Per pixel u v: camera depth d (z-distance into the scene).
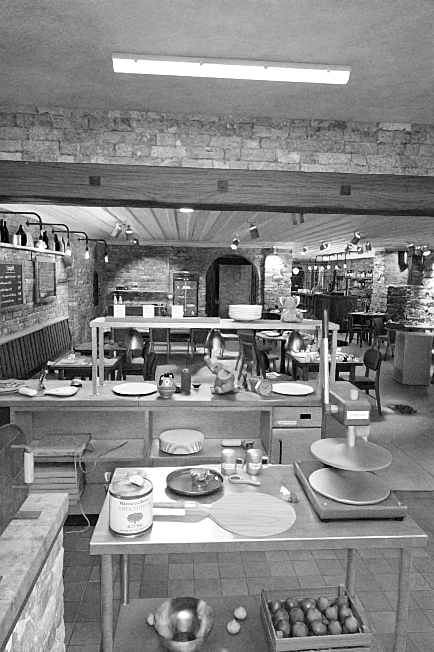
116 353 6.414
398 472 4.345
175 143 3.186
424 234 9.621
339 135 3.252
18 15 1.984
